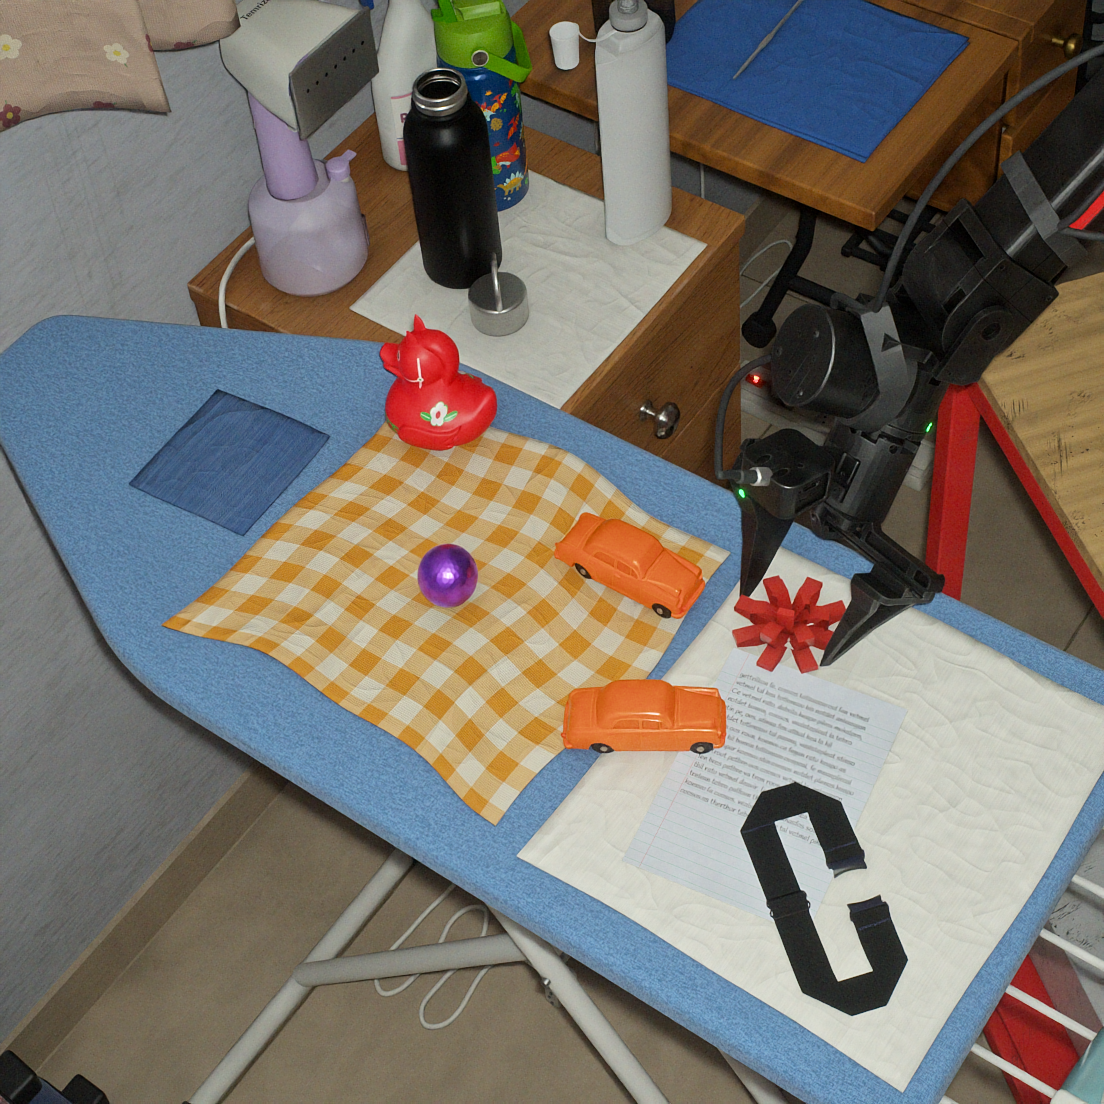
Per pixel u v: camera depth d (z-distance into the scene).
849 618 1.329
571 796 1.321
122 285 1.838
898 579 1.305
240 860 2.345
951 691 1.348
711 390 1.983
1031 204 1.214
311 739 1.369
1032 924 1.237
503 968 2.227
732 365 2.002
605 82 1.740
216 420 1.569
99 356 1.629
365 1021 2.200
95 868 2.159
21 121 1.540
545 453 1.517
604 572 1.411
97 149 1.744
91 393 1.603
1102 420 1.515
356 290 1.864
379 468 1.522
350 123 2.028
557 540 1.462
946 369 1.260
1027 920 1.238
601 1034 1.672
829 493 1.283
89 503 1.527
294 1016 2.211
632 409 1.852
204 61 1.814
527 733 1.354
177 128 1.818
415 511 1.492
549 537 1.465
